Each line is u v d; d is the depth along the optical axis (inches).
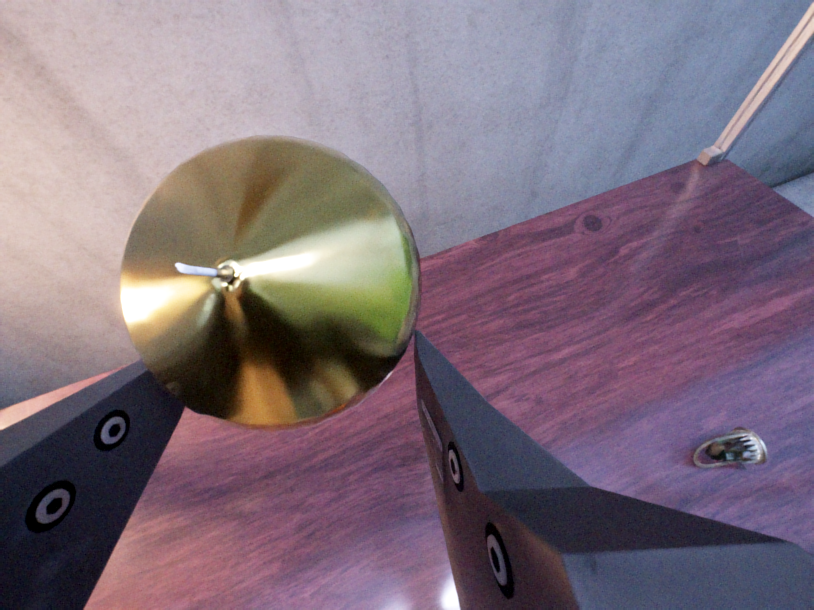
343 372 2.88
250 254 2.44
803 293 15.89
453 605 11.09
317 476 13.32
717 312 15.70
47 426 2.59
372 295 2.84
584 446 13.22
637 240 18.12
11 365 31.92
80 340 32.65
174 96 21.23
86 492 2.80
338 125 26.25
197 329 2.60
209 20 19.23
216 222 2.57
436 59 25.23
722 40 33.65
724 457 12.03
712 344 14.94
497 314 16.43
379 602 11.25
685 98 37.90
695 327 15.40
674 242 17.89
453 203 37.04
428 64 25.29
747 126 19.11
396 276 2.94
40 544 2.49
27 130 19.92
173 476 13.69
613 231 18.55
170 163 23.98
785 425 13.11
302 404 2.90
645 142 41.08
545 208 43.69
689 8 29.68
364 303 2.81
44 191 22.50
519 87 29.43
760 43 35.79
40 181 22.01
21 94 18.72
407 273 2.99
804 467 12.37
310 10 20.50
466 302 16.89
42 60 18.05
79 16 17.37
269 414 2.92
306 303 2.60
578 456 13.06
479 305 16.75
